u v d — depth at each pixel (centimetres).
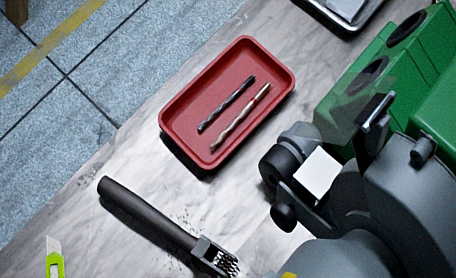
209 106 93.8
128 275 83.4
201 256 81.2
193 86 93.8
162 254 84.6
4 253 84.5
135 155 90.7
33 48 212.7
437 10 83.4
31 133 199.2
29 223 86.4
